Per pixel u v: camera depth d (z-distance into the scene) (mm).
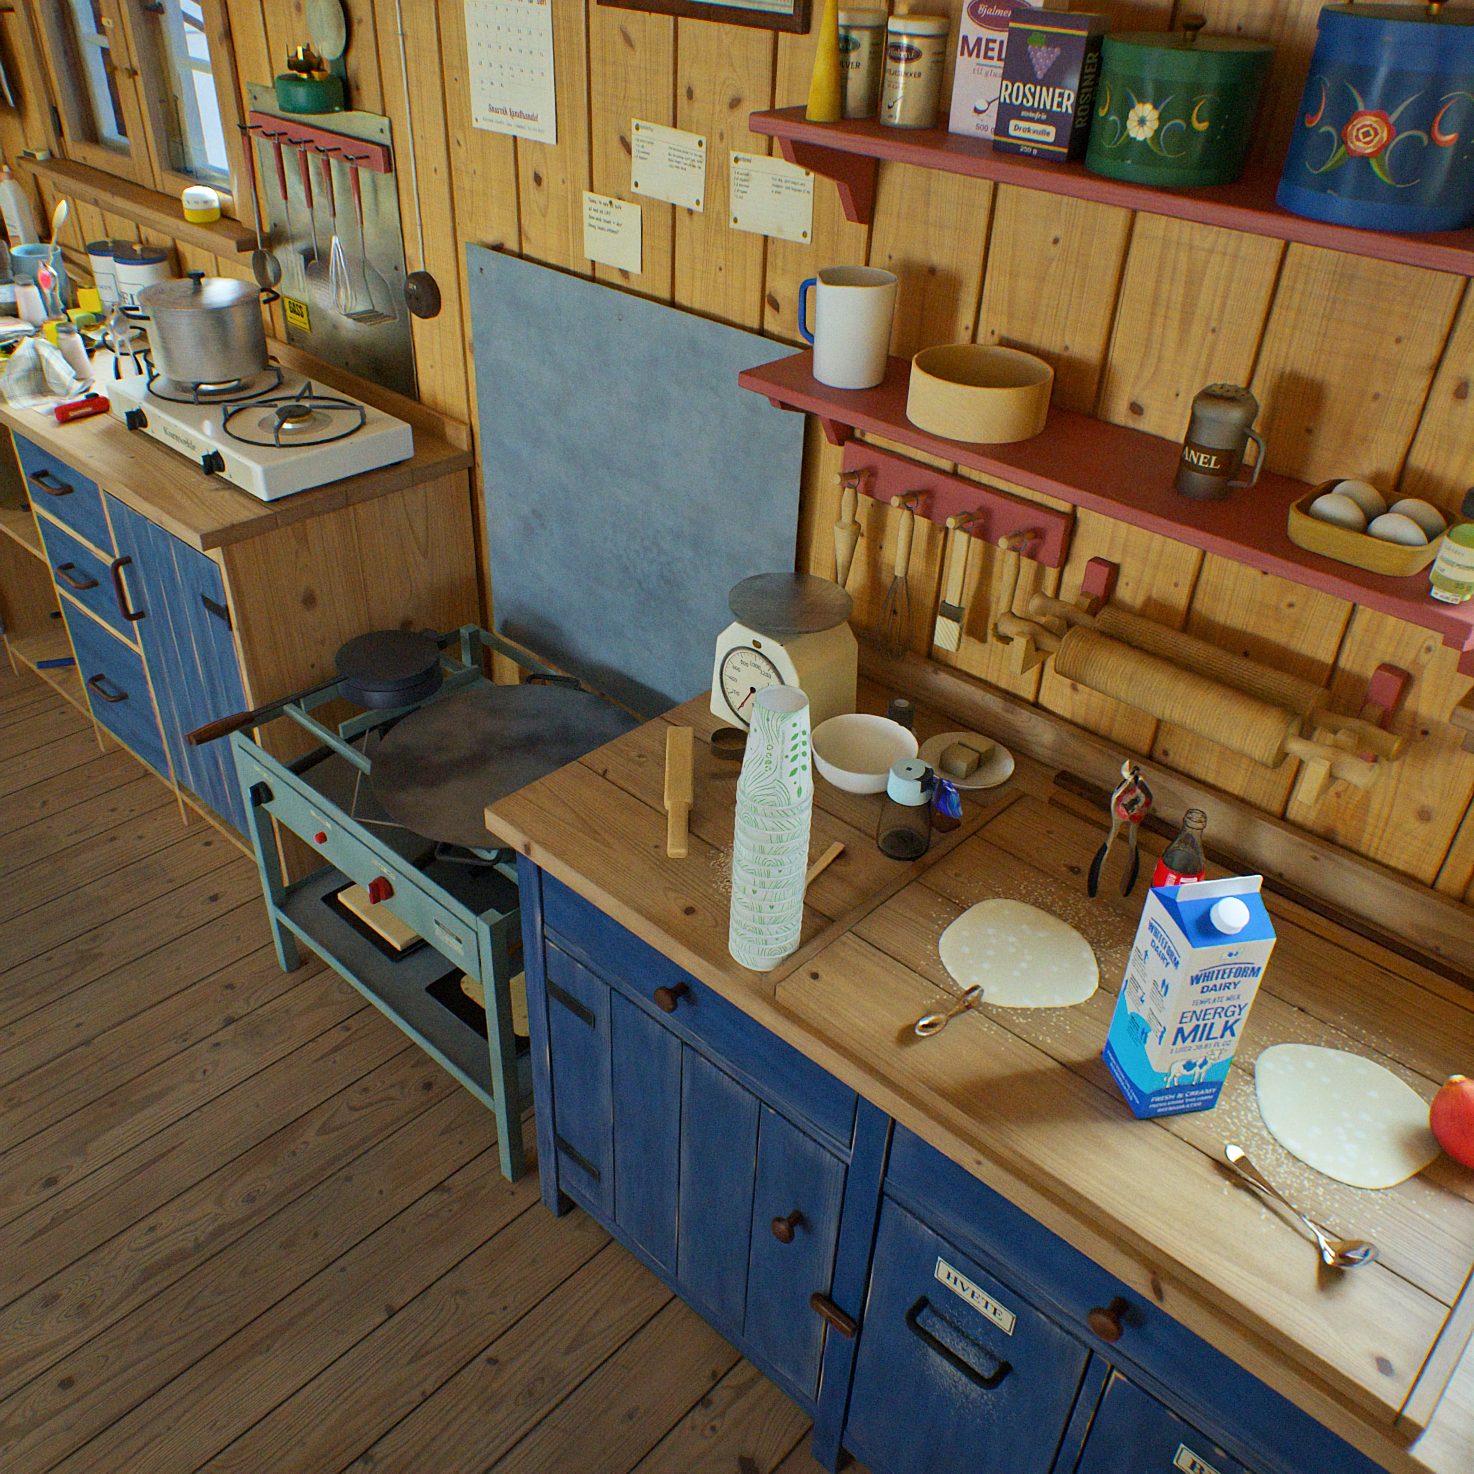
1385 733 1393
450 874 2113
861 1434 1693
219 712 2484
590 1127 1894
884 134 1398
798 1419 1851
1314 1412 1075
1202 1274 1123
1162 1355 1227
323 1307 1964
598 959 1680
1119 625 1546
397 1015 2217
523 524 2421
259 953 2579
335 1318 1950
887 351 1610
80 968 2526
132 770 3063
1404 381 1315
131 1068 2327
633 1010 1669
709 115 1787
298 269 2583
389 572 2460
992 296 1600
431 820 1977
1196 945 1133
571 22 1894
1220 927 1141
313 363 2743
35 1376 1861
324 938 2387
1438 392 1302
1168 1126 1254
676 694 2303
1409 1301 1110
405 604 2521
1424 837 1489
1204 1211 1176
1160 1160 1221
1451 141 1060
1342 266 1313
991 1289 1373
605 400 2124
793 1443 1823
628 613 2307
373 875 2040
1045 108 1292
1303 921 1537
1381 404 1339
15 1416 1814
